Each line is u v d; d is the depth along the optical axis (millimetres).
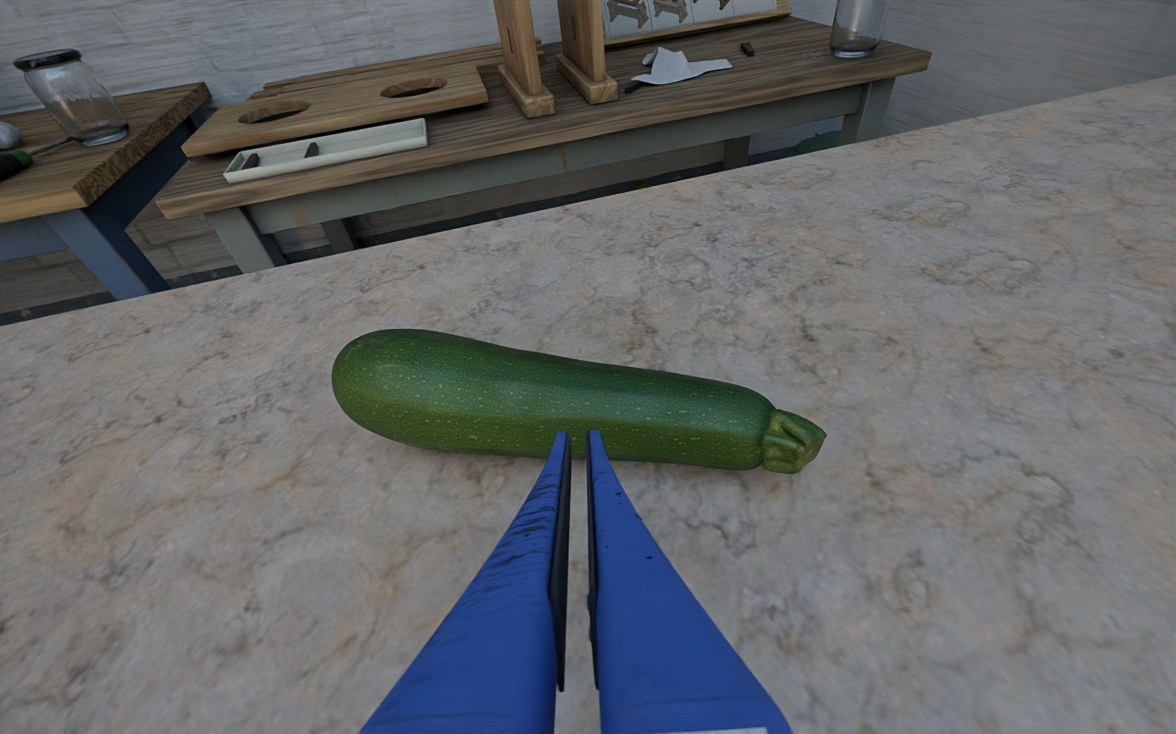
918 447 207
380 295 331
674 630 69
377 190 867
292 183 780
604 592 80
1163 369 224
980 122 441
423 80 1008
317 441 242
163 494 227
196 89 1121
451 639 70
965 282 282
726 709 56
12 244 777
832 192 374
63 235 773
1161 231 299
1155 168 354
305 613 181
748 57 1013
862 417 221
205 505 221
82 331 334
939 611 162
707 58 1038
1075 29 1016
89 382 293
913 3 1342
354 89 991
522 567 87
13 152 780
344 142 853
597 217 381
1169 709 139
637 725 55
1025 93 1133
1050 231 310
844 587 170
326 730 154
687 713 56
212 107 1200
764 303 286
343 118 856
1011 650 152
